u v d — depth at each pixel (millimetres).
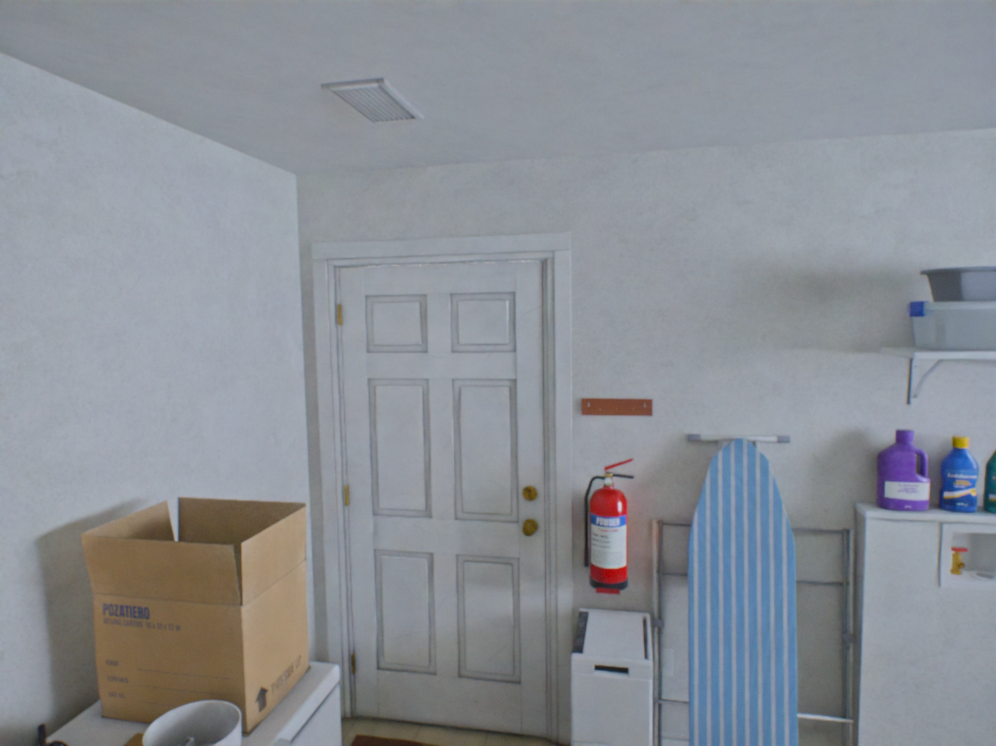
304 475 2851
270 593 1577
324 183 2749
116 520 1647
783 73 1687
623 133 2222
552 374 2609
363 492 2839
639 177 2483
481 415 2701
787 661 2348
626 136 2260
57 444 1623
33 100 1556
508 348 2659
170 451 2022
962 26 1422
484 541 2743
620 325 2547
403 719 2897
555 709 2732
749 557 2397
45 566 1590
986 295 2074
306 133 2158
